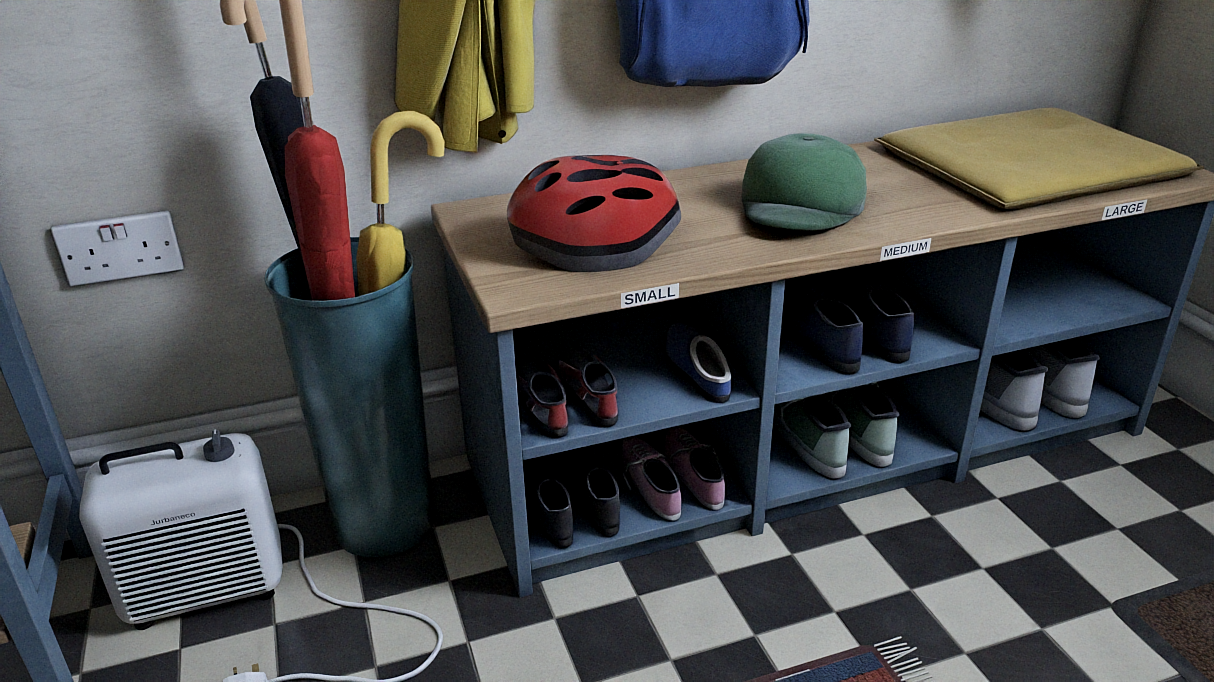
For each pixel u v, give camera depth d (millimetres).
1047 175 1359
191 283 1364
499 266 1214
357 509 1374
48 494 1324
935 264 1492
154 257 1320
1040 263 1665
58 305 1318
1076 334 1480
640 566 1403
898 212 1338
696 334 1389
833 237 1271
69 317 1330
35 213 1252
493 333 1154
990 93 1664
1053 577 1369
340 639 1295
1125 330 1622
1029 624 1296
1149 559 1397
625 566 1404
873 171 1475
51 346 1341
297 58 1016
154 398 1428
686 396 1332
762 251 1238
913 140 1500
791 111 1551
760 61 1392
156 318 1371
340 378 1251
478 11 1221
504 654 1267
